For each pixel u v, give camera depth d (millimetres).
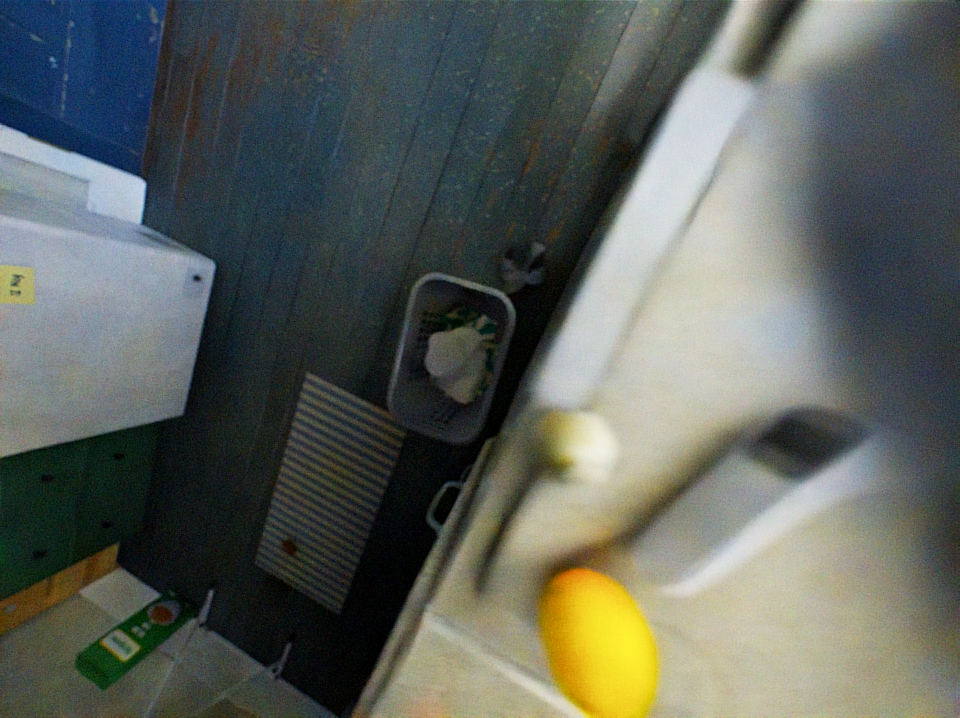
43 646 1398
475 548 223
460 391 947
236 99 1189
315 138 1148
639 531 173
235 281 1313
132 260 1023
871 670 159
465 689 244
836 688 164
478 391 1130
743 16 149
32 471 1125
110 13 1070
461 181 1066
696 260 148
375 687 365
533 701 233
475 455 1209
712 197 143
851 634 159
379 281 1182
